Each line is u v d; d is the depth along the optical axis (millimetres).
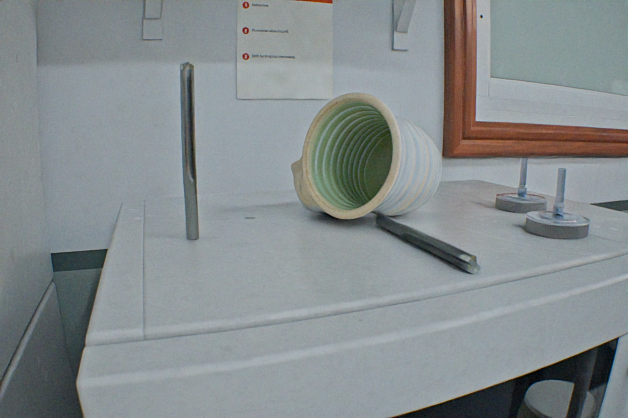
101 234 542
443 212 401
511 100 728
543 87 813
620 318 241
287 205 433
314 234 328
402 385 186
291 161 612
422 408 195
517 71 795
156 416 150
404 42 633
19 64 382
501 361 206
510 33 775
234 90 568
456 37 644
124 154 535
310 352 168
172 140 553
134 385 146
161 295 212
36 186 448
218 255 277
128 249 286
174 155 557
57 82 489
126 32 507
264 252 284
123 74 516
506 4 761
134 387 146
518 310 203
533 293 216
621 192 885
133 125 532
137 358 157
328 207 353
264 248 293
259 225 354
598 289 226
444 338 189
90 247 539
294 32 578
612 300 233
